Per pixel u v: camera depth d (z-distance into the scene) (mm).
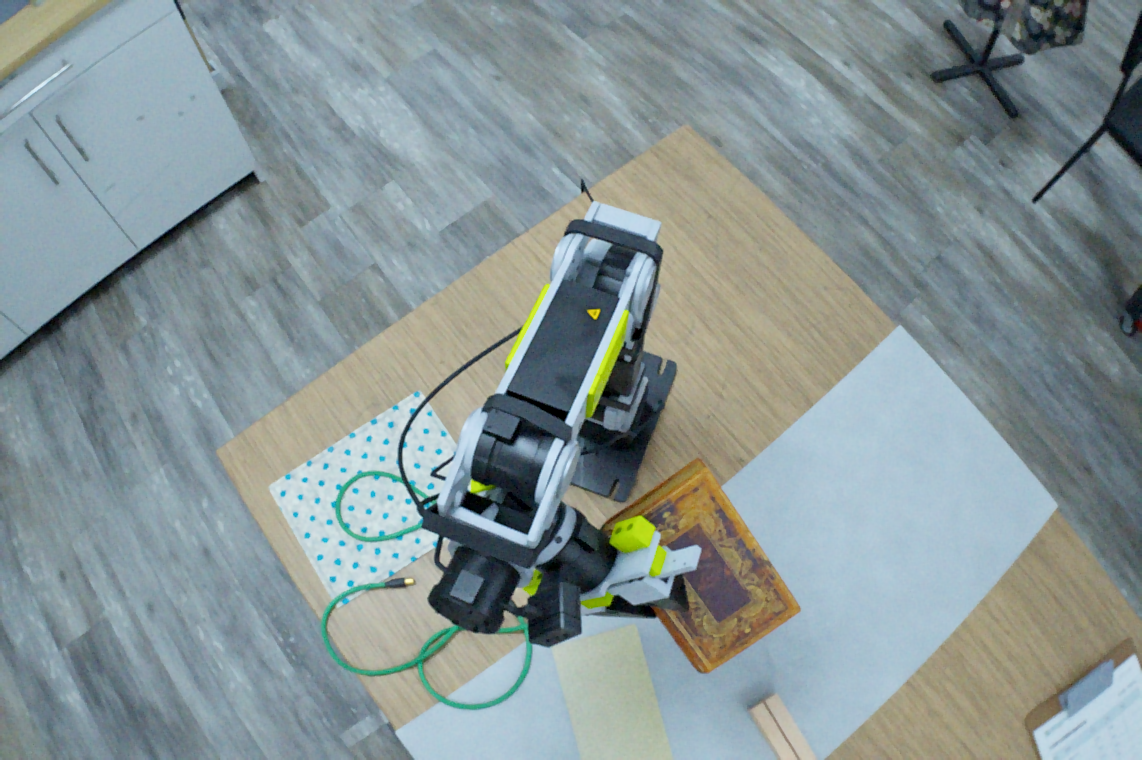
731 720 949
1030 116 2207
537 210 2202
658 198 1288
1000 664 923
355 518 1112
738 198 1276
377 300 2132
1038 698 890
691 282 1221
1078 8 1747
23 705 1728
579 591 661
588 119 2318
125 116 1827
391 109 2404
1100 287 1937
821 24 2419
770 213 1259
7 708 1724
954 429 1077
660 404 1134
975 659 933
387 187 2281
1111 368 1833
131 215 2068
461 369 803
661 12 2484
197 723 1699
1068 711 860
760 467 1090
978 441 1065
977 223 2063
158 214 2132
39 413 2087
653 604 712
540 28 2493
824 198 2139
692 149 1323
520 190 2234
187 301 2190
